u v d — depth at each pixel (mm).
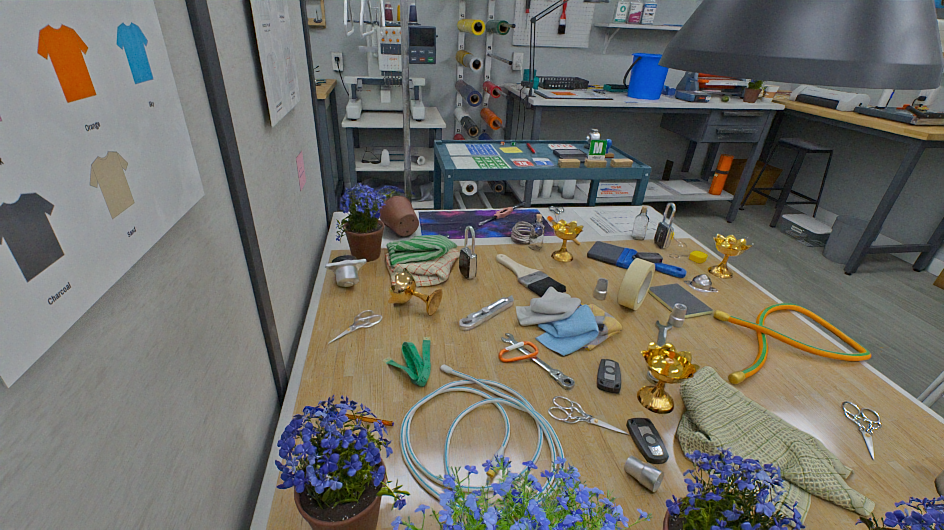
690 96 2895
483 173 1457
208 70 496
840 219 2959
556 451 656
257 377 645
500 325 921
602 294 1014
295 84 929
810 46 227
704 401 711
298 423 456
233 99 592
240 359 579
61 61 266
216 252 515
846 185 3367
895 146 3030
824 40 225
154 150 366
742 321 931
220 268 525
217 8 549
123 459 329
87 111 287
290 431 454
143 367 360
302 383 754
